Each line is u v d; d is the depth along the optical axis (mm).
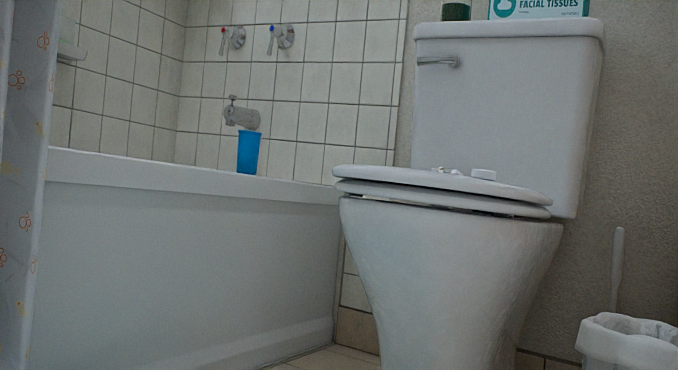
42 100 726
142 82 1921
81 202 926
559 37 1240
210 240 1209
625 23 1361
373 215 869
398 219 847
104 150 1811
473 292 901
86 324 955
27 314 732
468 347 968
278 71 1855
